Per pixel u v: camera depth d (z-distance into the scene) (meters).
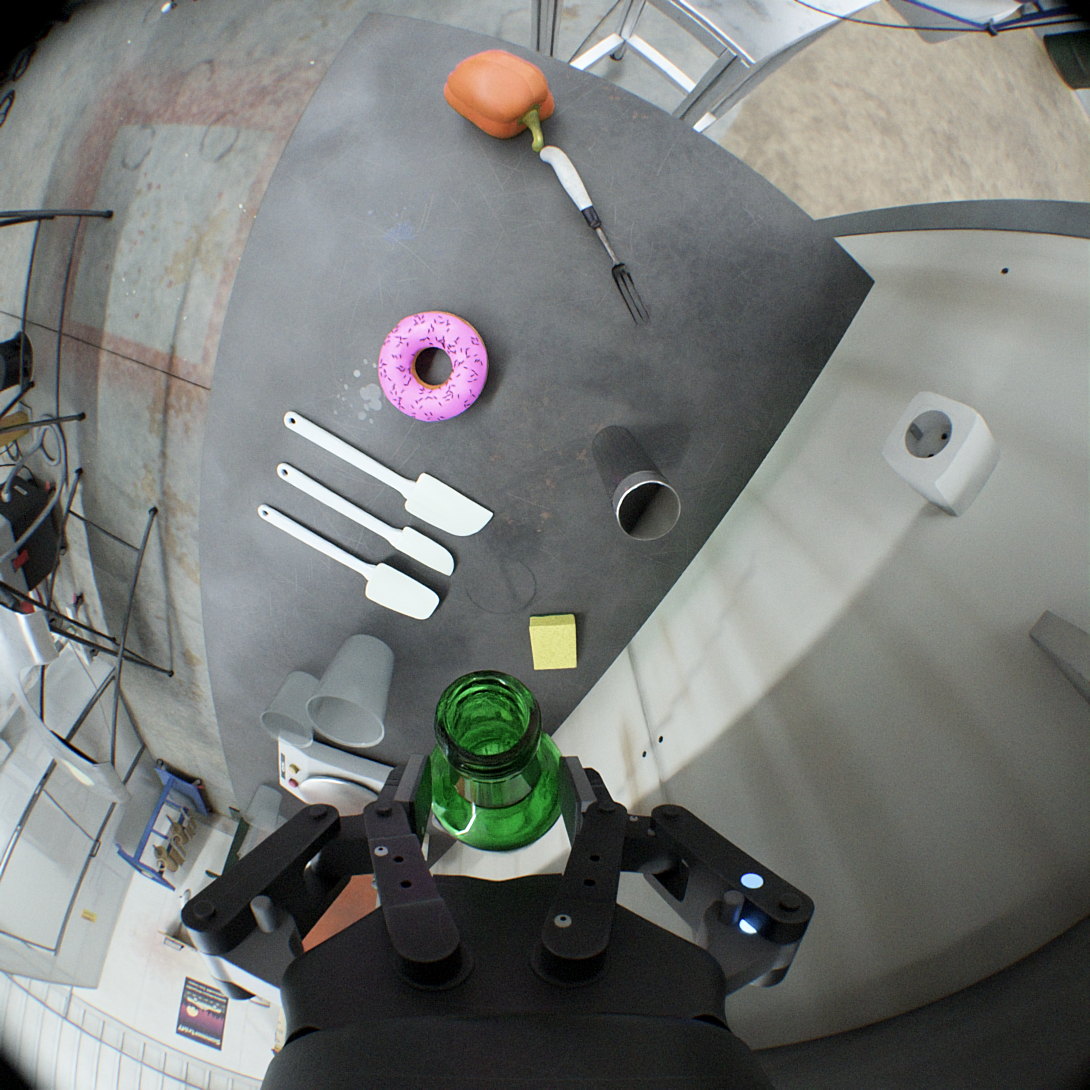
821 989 0.159
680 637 0.492
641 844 0.107
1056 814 0.098
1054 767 0.111
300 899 0.072
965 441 0.189
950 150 0.693
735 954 0.062
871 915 0.166
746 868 0.083
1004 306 0.189
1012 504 0.181
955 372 0.238
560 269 0.343
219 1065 1.023
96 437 1.082
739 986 0.058
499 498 0.466
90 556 1.368
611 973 0.055
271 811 0.893
